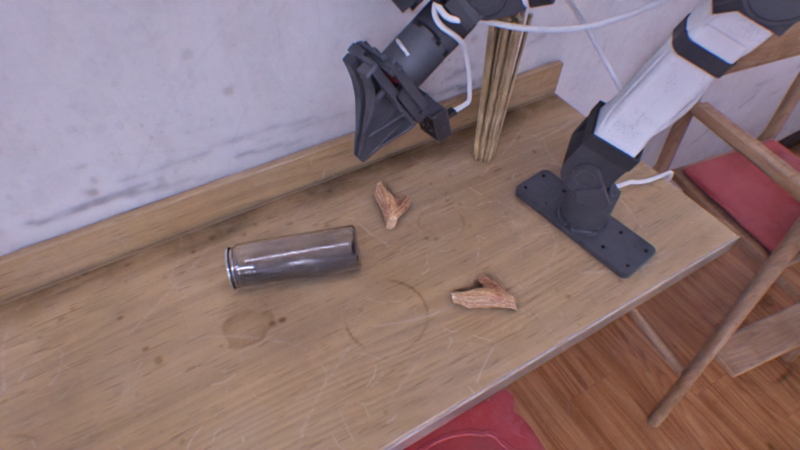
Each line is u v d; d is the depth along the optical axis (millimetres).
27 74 483
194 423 533
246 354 583
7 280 603
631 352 1439
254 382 562
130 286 638
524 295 643
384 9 638
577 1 812
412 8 567
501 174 782
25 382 557
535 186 752
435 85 776
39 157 542
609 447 1271
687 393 1365
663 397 1241
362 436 528
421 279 655
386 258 675
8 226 576
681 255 689
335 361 580
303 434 528
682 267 677
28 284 622
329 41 628
